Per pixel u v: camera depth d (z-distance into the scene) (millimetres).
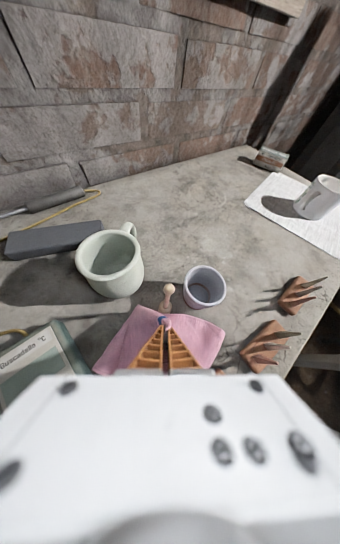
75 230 285
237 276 310
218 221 389
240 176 522
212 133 528
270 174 553
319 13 451
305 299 248
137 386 66
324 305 303
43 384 64
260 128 671
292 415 58
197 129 475
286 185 527
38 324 221
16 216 314
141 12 253
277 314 279
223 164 551
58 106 269
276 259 348
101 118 315
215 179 491
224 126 537
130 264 193
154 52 294
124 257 277
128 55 276
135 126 364
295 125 847
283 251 365
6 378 166
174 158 504
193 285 282
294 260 354
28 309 230
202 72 370
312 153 962
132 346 199
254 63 436
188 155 529
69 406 56
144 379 70
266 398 64
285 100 640
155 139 420
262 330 251
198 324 248
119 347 211
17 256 256
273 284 312
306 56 542
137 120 358
